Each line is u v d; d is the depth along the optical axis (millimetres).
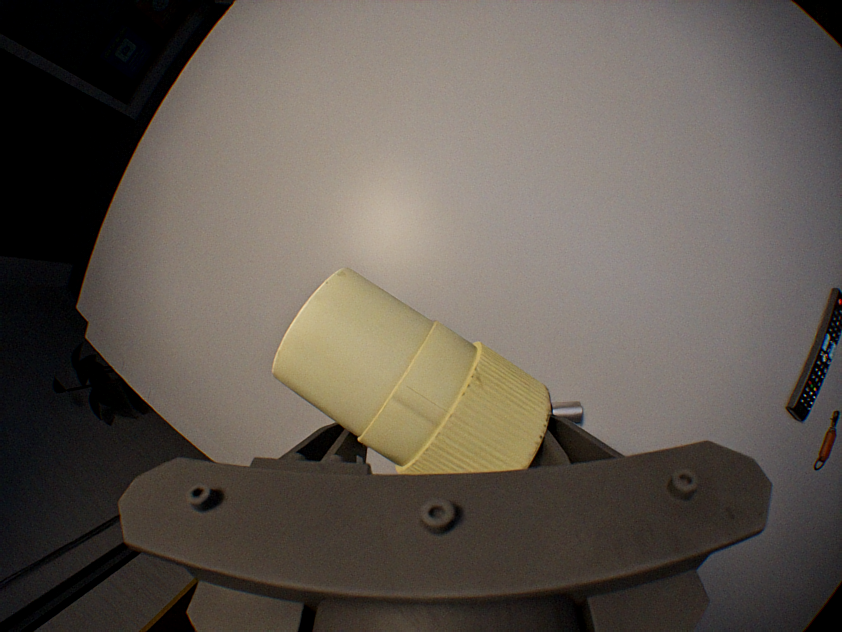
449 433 92
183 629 722
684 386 386
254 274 430
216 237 434
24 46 627
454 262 408
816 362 341
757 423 374
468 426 93
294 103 423
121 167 1428
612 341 394
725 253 377
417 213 411
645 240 388
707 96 373
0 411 625
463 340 112
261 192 428
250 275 430
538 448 102
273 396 430
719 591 377
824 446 351
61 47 804
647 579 54
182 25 1310
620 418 394
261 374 431
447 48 404
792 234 364
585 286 396
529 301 402
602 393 396
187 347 441
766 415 372
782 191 364
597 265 394
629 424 393
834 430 355
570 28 389
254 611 55
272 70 426
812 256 360
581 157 393
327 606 53
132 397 1001
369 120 414
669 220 385
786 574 361
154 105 1408
